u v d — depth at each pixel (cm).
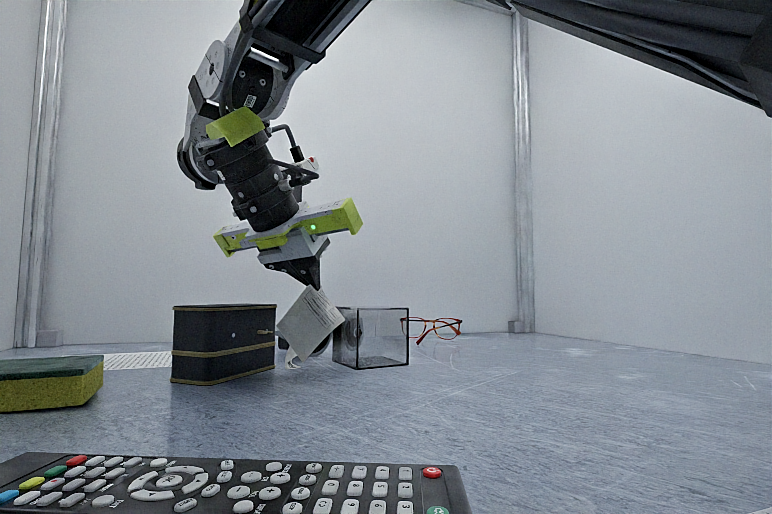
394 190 95.4
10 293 65.9
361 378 46.0
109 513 13.8
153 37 80.4
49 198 71.8
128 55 78.7
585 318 87.7
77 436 27.0
